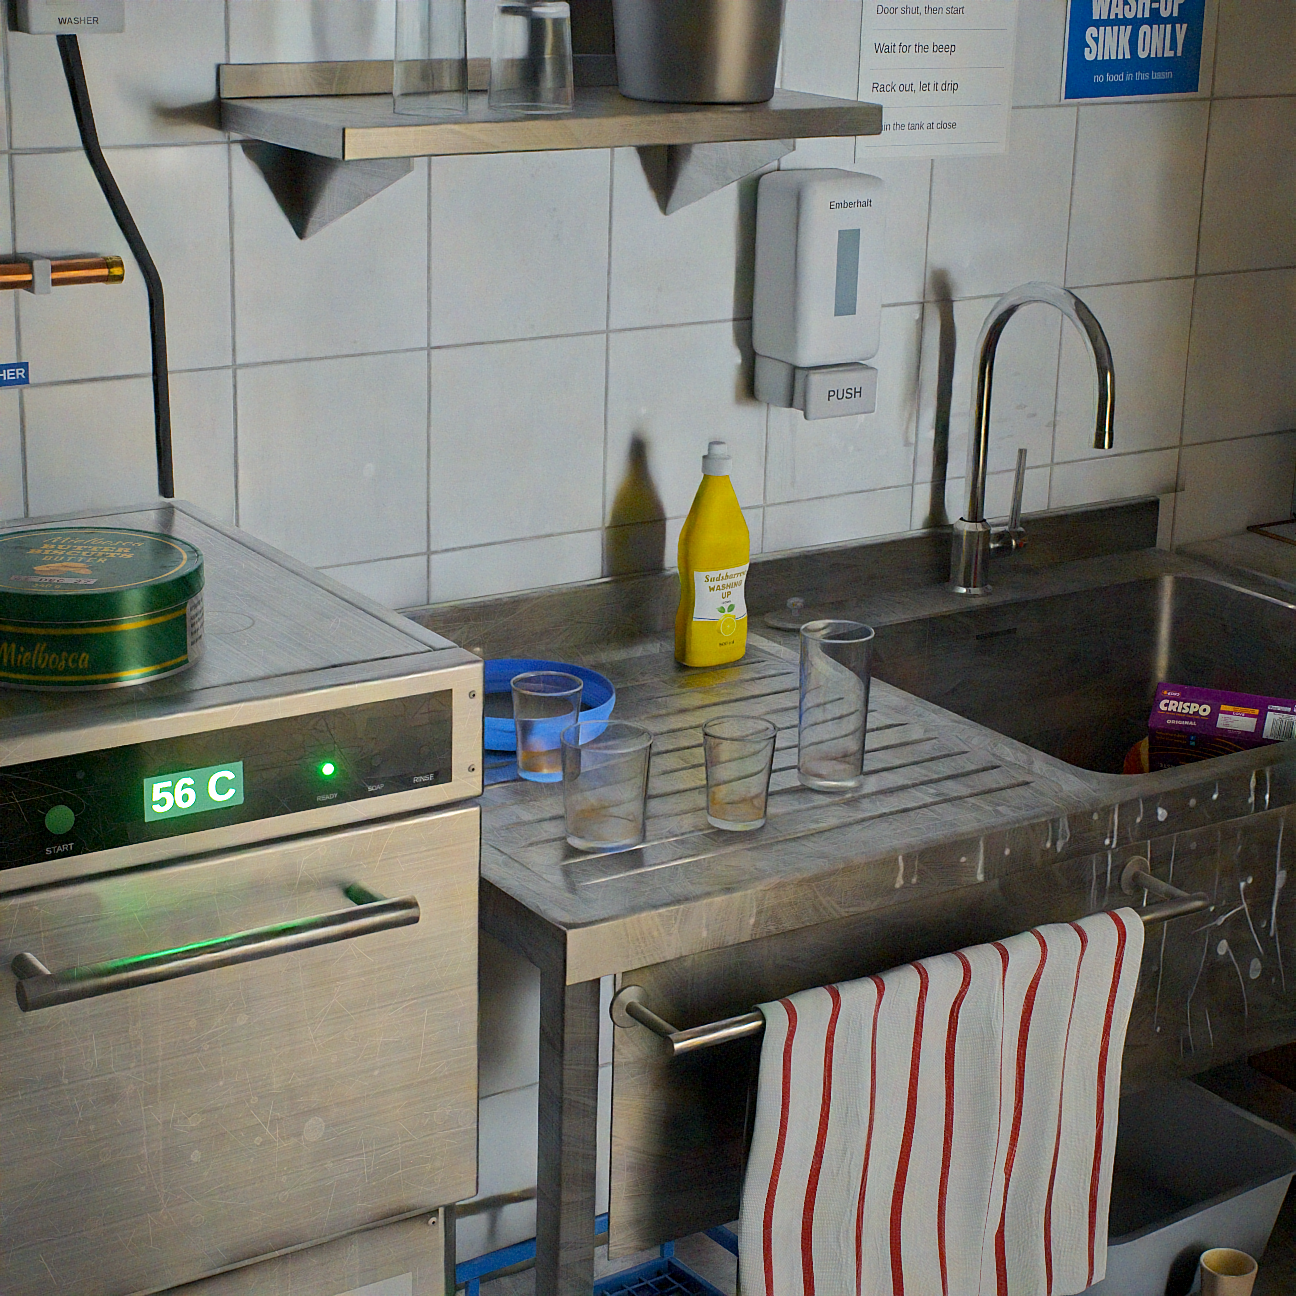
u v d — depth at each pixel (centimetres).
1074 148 287.7
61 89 222.3
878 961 217.3
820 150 268.3
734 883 206.5
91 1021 184.7
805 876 209.4
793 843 217.2
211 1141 192.9
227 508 241.5
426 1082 202.5
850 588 284.3
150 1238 192.2
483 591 259.6
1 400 226.6
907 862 215.3
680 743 240.2
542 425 258.3
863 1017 205.3
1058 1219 225.6
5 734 176.4
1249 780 236.5
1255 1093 323.2
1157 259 298.8
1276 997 247.9
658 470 267.6
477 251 249.0
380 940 196.6
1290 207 308.6
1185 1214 272.3
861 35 267.0
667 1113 208.7
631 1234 210.0
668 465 268.1
